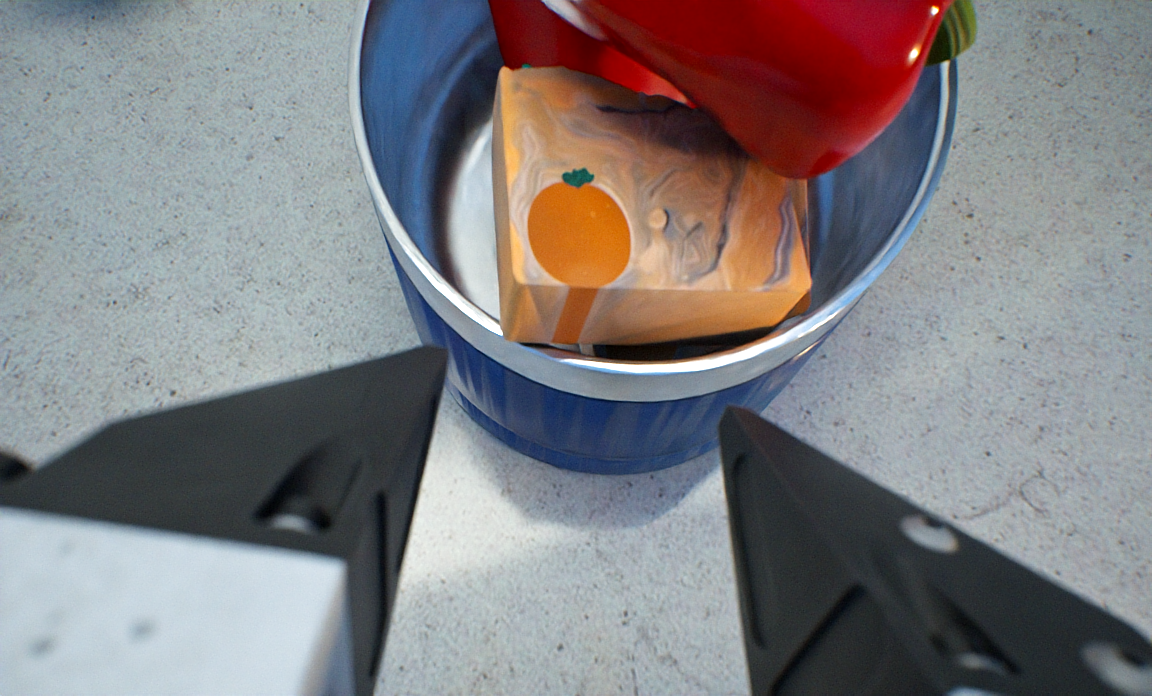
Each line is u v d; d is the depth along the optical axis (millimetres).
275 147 325
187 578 51
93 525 53
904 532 84
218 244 307
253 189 317
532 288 161
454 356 229
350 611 60
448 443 275
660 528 262
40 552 51
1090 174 309
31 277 302
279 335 293
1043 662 65
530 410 224
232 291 300
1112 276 294
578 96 185
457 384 254
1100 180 308
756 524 100
